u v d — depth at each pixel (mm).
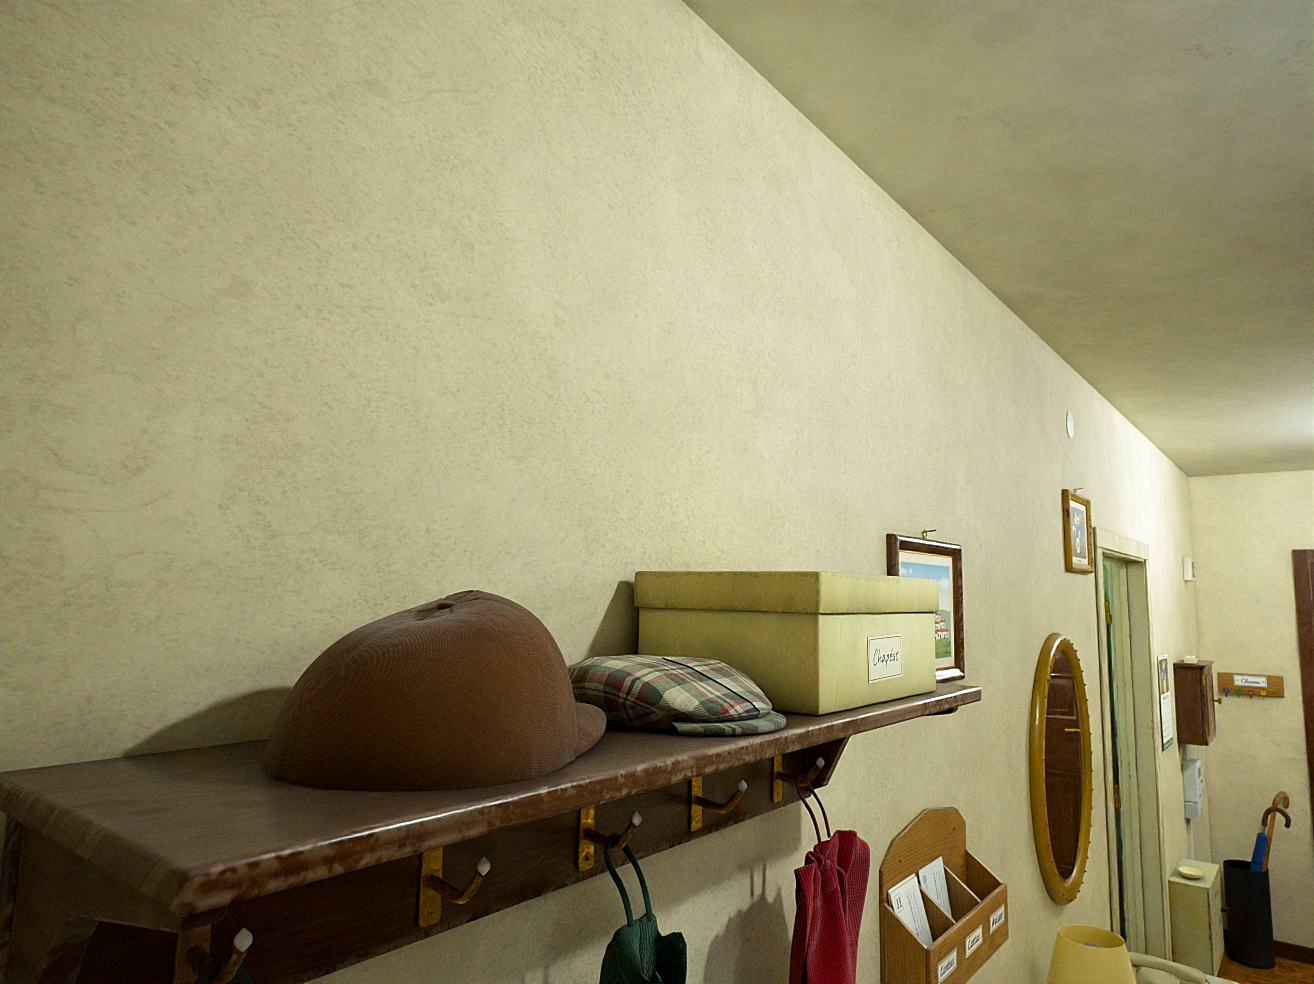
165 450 551
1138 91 1230
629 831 767
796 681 765
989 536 1911
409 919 649
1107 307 2133
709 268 1072
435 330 728
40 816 411
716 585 826
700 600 836
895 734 1435
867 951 1302
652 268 978
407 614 557
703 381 1046
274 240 618
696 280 1048
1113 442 3171
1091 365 2659
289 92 635
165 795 425
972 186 1523
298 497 621
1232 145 1370
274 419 610
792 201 1261
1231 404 3139
